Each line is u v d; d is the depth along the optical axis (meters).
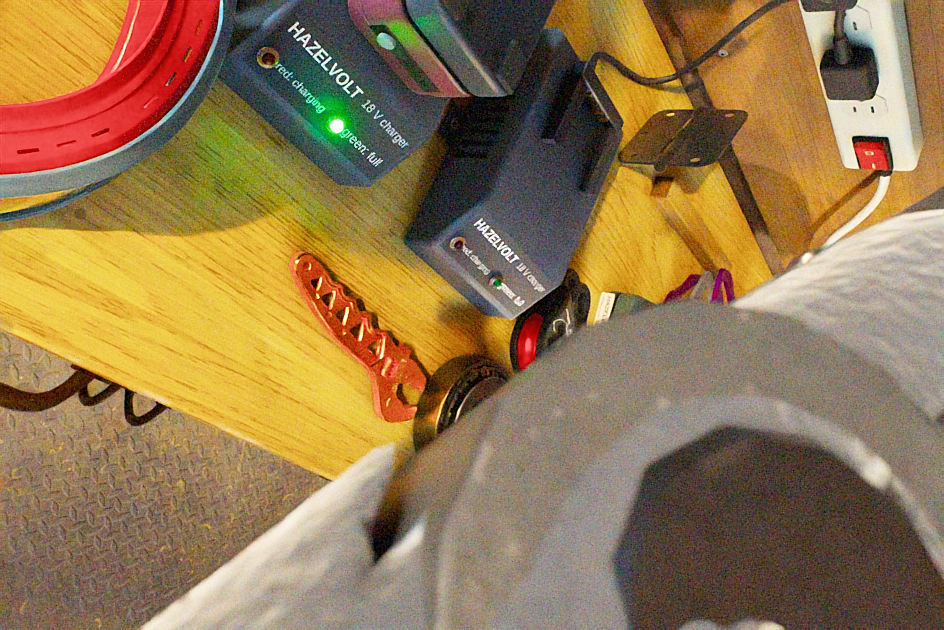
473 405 0.535
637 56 0.685
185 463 1.451
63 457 1.276
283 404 0.449
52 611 1.303
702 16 0.647
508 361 0.611
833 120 0.646
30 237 0.331
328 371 0.471
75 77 0.335
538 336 0.583
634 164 0.712
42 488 1.258
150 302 0.377
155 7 0.340
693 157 0.643
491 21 0.362
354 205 0.465
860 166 0.679
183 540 1.474
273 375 0.440
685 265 0.829
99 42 0.340
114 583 1.381
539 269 0.535
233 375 0.420
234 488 1.544
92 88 0.270
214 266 0.401
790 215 0.865
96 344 0.360
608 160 0.557
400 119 0.415
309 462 0.471
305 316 0.451
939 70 0.596
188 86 0.299
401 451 0.533
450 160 0.510
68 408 1.269
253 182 0.410
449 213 0.488
